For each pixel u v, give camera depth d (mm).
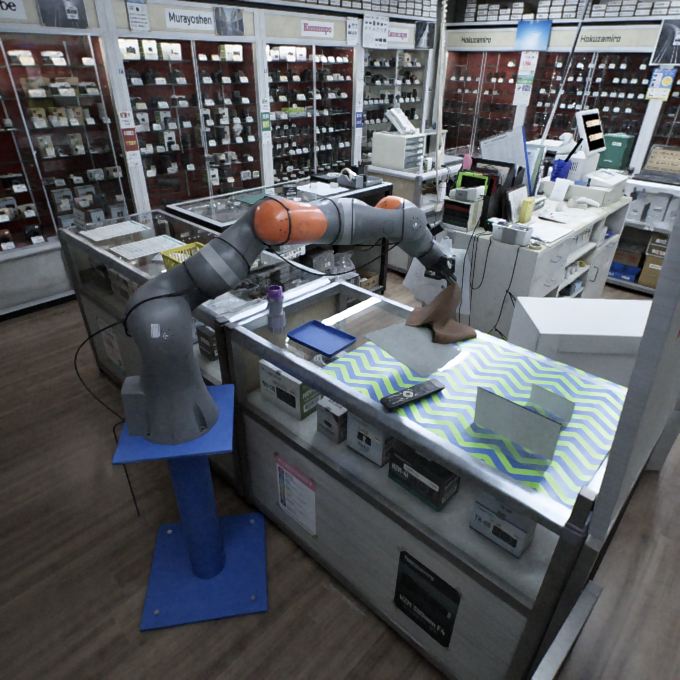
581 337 1992
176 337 1249
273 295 1552
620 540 2015
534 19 5763
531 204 2756
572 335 1988
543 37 5703
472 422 1247
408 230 1406
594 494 935
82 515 2078
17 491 2186
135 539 1980
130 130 3716
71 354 3187
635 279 4220
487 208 2641
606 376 2094
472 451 1155
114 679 1535
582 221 2843
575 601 1049
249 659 1593
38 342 3311
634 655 1624
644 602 1785
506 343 1600
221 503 2147
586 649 1638
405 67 6143
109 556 1911
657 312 723
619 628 1701
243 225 1335
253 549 1934
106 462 2350
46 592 1779
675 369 1014
